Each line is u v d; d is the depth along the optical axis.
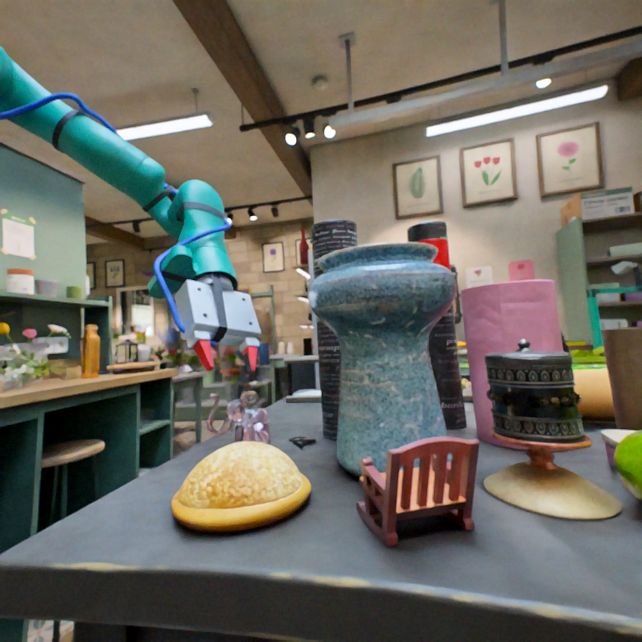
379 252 0.356
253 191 4.951
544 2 2.532
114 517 0.327
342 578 0.225
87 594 0.260
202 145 3.818
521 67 3.074
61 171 2.359
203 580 0.242
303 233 4.003
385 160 3.720
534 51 2.926
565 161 3.341
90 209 5.398
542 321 0.449
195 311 0.473
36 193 2.205
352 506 0.311
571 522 0.282
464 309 0.504
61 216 2.336
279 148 3.533
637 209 2.911
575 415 0.311
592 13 2.661
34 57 2.736
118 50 2.670
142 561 0.258
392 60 2.858
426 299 0.344
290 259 6.109
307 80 2.990
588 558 0.240
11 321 1.973
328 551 0.250
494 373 0.331
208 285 0.520
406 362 0.361
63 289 2.298
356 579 0.224
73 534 0.306
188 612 0.243
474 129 3.545
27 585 0.271
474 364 0.487
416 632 0.212
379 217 3.691
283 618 0.229
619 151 3.268
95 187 4.707
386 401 0.353
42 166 2.260
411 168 3.642
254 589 0.234
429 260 0.377
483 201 3.454
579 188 3.289
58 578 0.266
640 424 0.415
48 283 2.025
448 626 0.209
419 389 0.359
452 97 2.424
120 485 1.922
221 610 0.238
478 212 3.478
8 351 1.603
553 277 3.299
